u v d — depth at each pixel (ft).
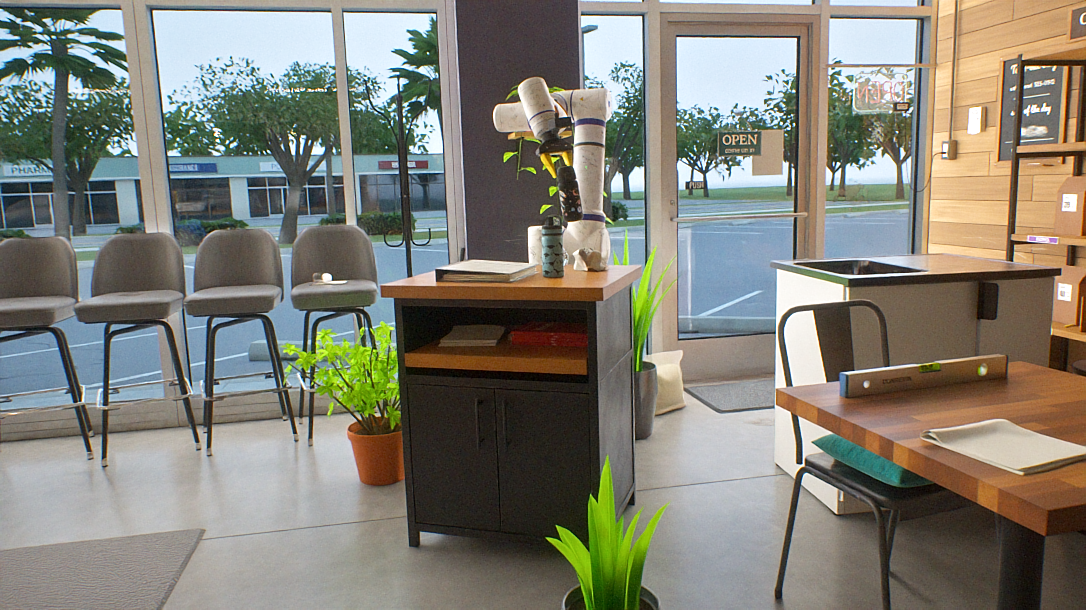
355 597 7.622
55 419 13.088
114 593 7.770
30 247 12.324
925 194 15.788
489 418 8.119
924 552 8.165
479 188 13.564
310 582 7.944
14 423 12.978
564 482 7.969
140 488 10.671
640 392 11.809
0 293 12.066
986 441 4.405
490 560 8.291
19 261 12.260
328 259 13.220
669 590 7.567
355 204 13.772
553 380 7.888
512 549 8.527
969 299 8.808
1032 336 8.983
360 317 13.383
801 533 8.691
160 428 13.424
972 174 14.609
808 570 7.867
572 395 7.792
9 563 8.489
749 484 10.136
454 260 14.051
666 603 7.335
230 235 12.938
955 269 9.056
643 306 11.973
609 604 5.741
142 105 12.659
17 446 12.682
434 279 8.507
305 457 11.714
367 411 10.120
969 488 3.962
